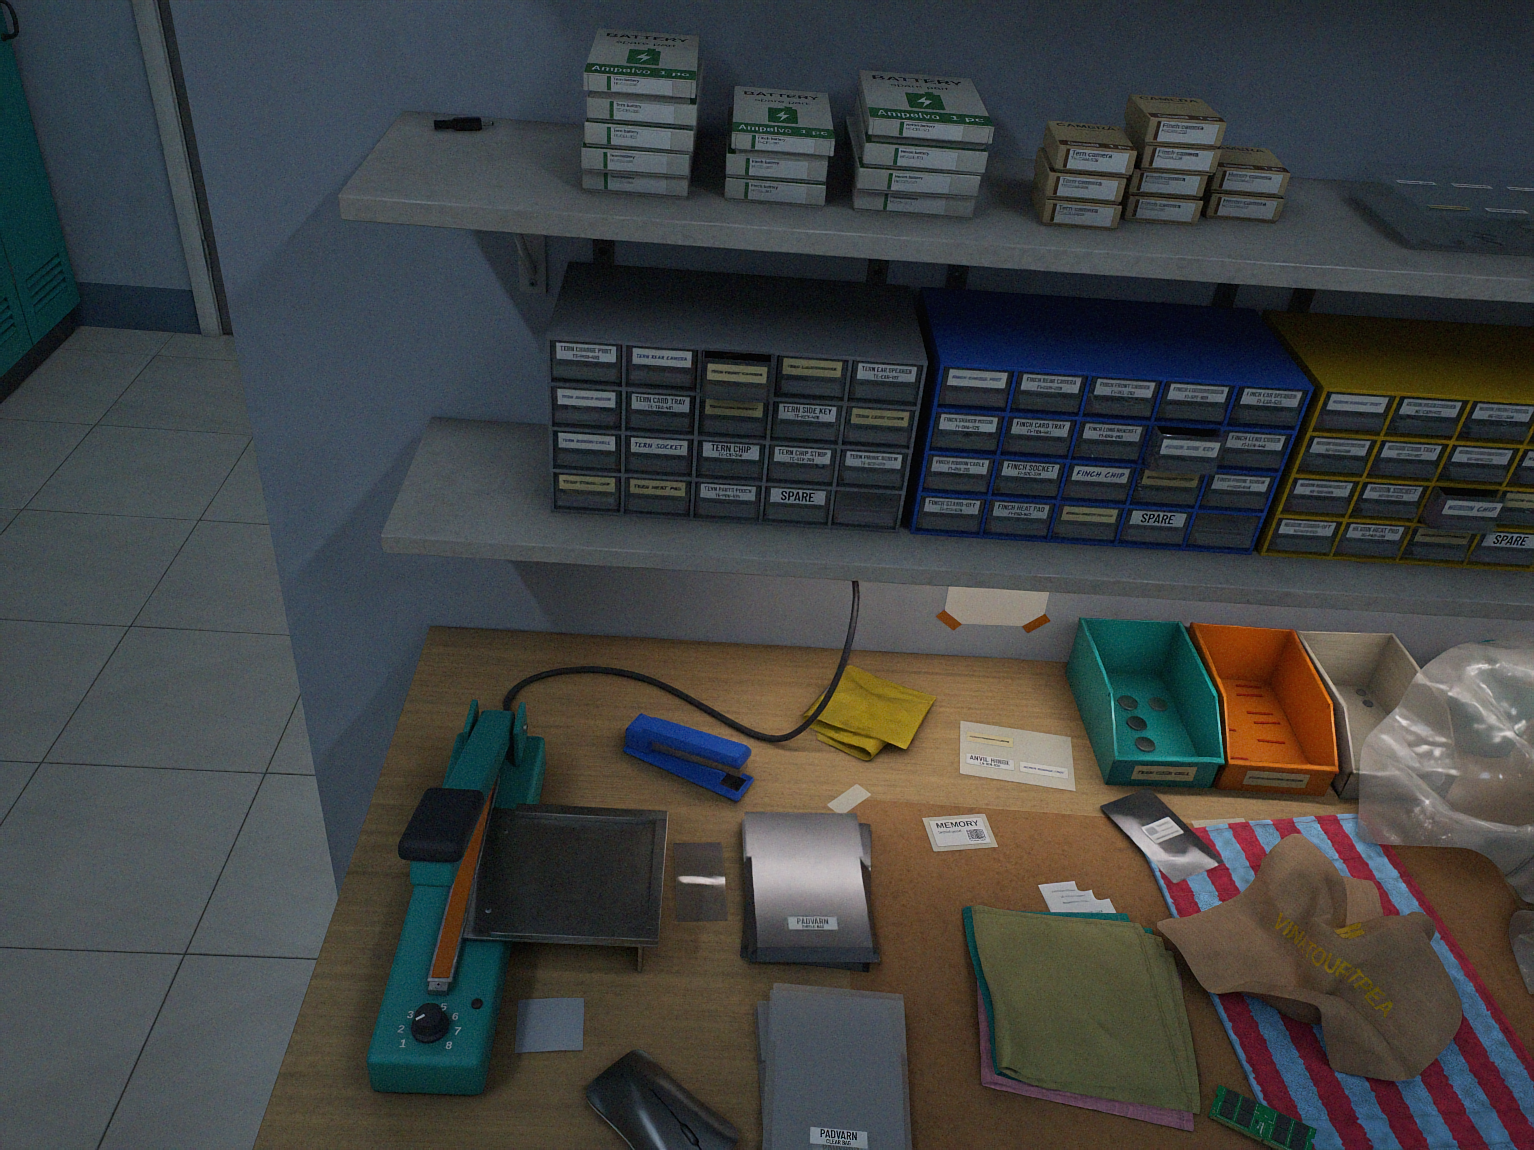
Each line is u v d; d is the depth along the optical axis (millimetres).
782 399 1003
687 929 1033
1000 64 998
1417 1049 982
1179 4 973
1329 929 1018
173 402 3409
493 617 1324
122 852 2177
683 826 1123
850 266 1096
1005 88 1008
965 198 899
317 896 2132
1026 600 1311
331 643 1344
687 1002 978
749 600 1311
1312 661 1269
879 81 943
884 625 1331
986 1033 964
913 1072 944
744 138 876
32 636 2607
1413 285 896
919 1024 978
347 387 1164
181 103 3350
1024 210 935
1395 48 993
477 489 1085
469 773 986
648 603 1313
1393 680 1308
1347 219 971
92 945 2025
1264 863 1086
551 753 1185
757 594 1307
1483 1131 938
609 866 1010
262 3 971
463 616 1323
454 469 1108
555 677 1272
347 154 1038
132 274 3628
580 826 1041
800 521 1077
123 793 2284
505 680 1262
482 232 1077
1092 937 1042
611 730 1216
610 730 1216
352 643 1344
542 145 971
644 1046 945
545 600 1310
